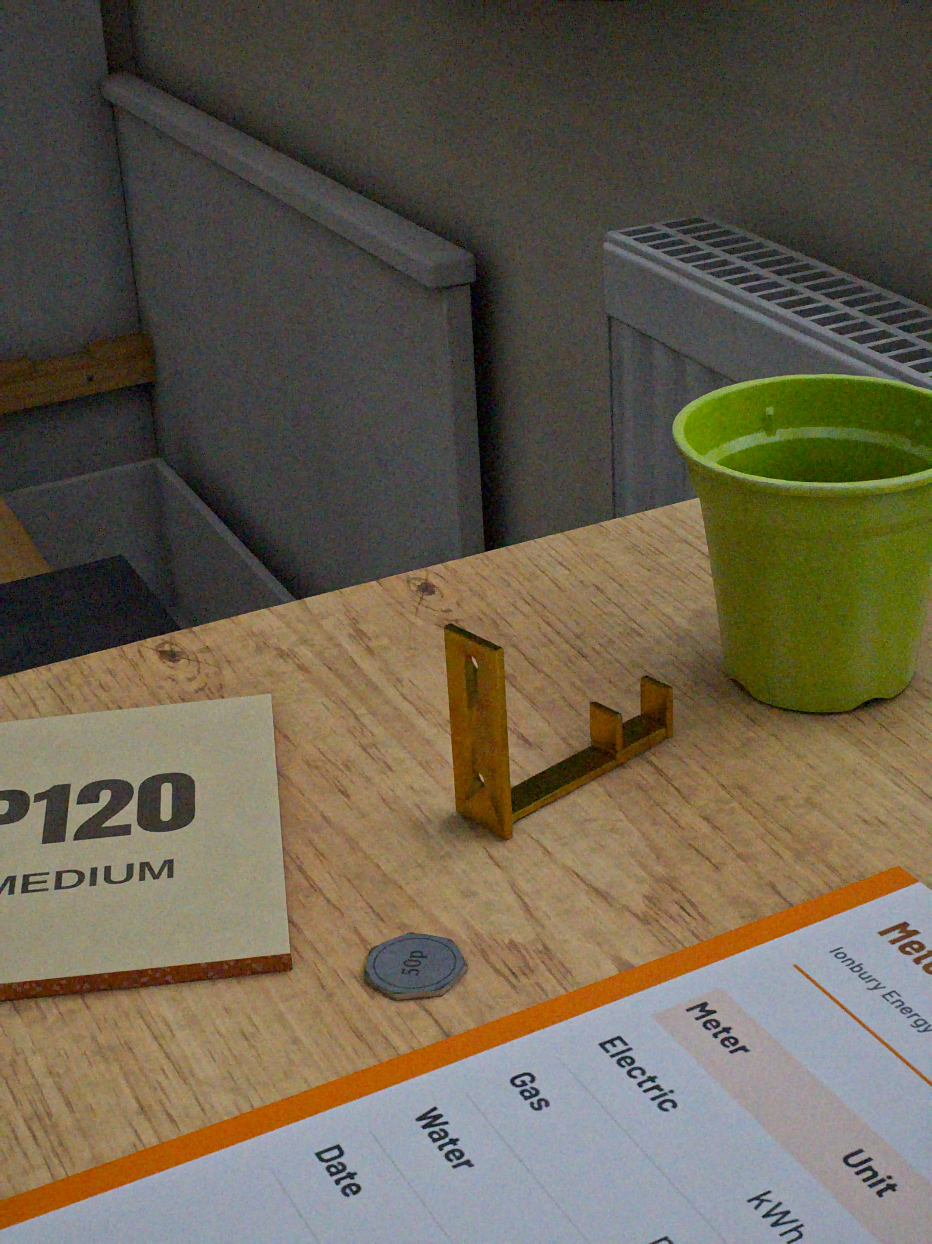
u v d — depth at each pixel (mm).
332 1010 489
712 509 586
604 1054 466
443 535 1526
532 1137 442
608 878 533
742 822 553
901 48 925
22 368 2144
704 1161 431
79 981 499
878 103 953
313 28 1620
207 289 1947
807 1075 454
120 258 2181
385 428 1584
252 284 1809
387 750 601
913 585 584
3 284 2135
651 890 527
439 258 1394
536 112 1291
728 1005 480
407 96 1478
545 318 1359
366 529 1689
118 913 521
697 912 517
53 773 588
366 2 1504
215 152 1773
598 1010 481
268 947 504
